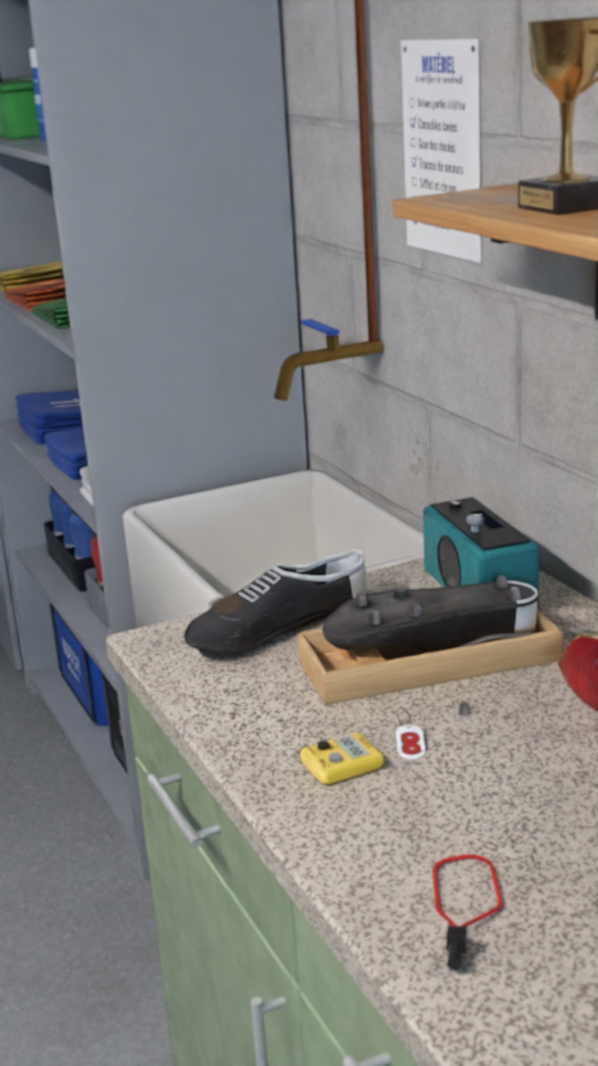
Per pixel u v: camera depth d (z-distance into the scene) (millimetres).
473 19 1765
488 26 1737
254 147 2329
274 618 1674
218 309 2397
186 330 2384
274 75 2303
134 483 2436
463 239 1897
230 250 2371
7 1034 2339
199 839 1486
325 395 2455
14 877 2770
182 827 1512
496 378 1902
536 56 1432
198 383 2427
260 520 2478
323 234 2319
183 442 2451
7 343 3190
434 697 1531
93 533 2919
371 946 1134
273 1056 1502
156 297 2341
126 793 2903
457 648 1555
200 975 1741
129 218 2276
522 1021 1039
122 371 2358
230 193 2337
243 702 1549
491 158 1796
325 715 1508
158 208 2291
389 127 2030
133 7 2167
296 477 2482
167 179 2282
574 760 1386
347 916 1173
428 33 1873
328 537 2489
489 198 1611
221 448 2488
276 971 1421
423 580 1842
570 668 1482
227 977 1615
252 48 2272
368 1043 1205
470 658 1559
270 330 2454
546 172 1689
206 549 2449
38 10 2107
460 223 1527
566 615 1709
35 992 2436
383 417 2256
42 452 2981
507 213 1495
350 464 2418
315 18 2175
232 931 1550
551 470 1823
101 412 2365
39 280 3012
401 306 2115
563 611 1721
